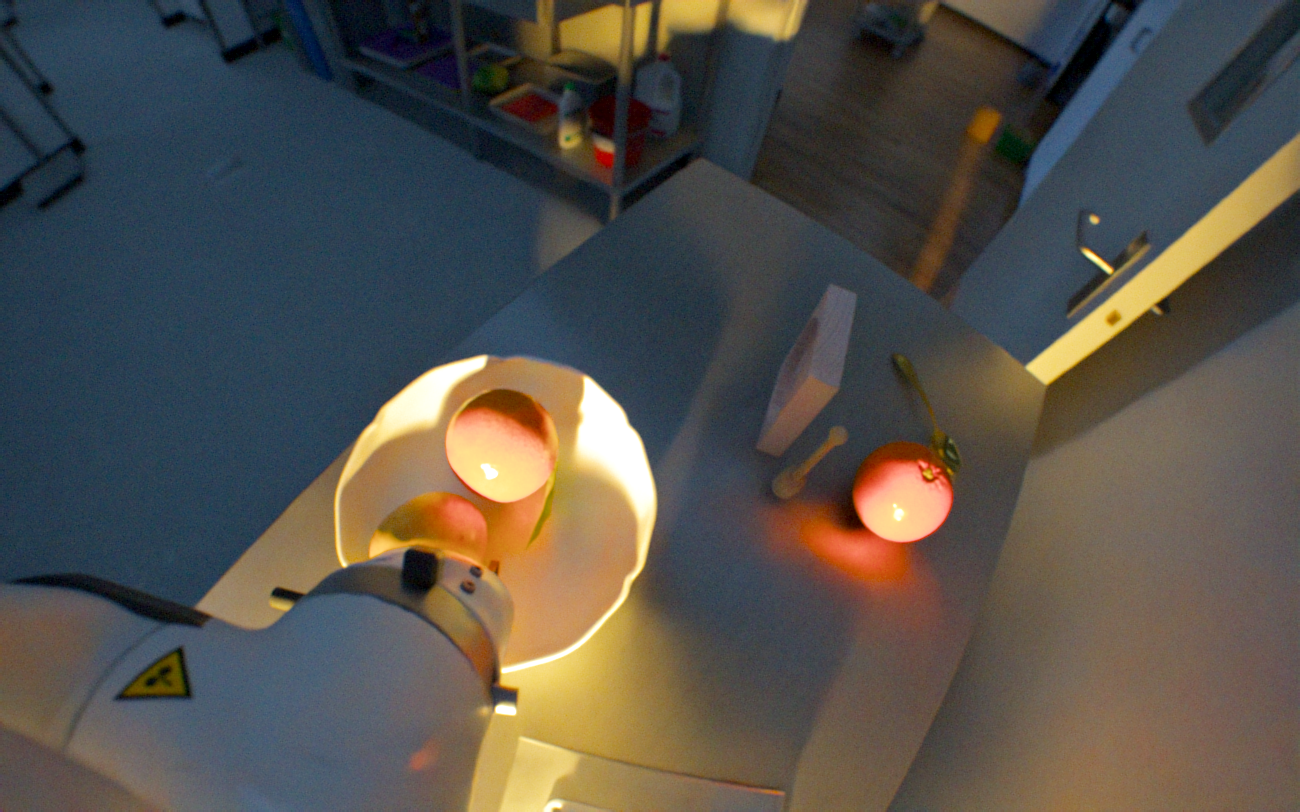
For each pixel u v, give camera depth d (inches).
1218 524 12.41
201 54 94.96
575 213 71.45
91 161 71.82
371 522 12.77
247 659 3.35
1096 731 12.44
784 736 12.19
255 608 11.91
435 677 4.39
